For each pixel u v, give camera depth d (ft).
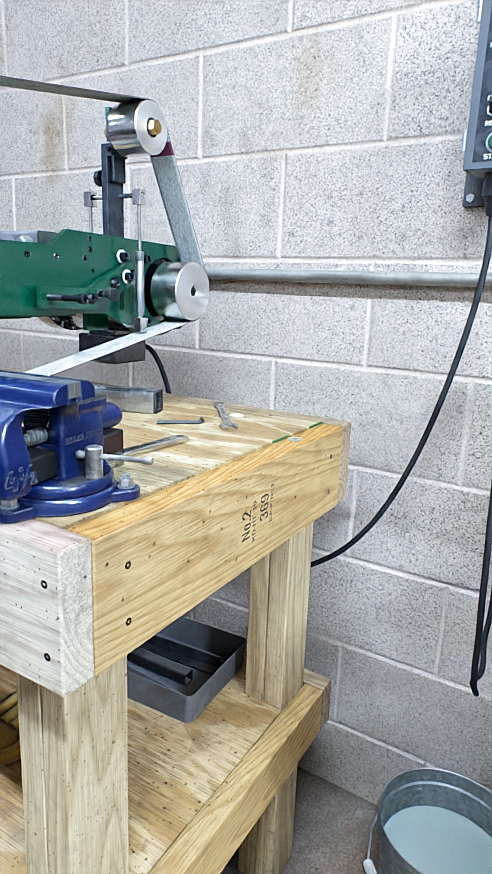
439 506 3.799
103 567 1.796
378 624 4.180
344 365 3.968
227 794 2.906
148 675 3.739
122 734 2.236
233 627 4.881
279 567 3.321
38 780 2.115
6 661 1.861
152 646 4.008
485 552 2.869
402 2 3.383
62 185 4.969
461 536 3.760
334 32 3.604
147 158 4.476
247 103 3.978
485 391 3.527
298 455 2.844
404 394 3.784
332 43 3.622
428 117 3.418
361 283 3.716
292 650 3.514
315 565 3.996
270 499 2.666
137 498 2.076
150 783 2.951
